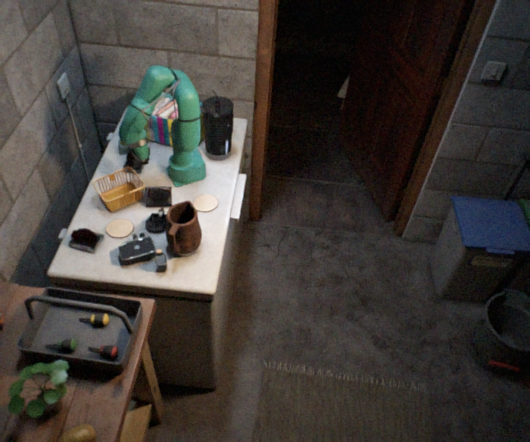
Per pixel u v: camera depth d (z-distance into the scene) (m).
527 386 2.459
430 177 2.672
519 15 1.992
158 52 2.257
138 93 1.732
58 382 1.266
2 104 1.710
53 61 2.047
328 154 3.579
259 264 2.868
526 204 2.584
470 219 2.482
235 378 2.392
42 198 2.088
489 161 2.556
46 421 1.352
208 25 2.141
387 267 2.915
